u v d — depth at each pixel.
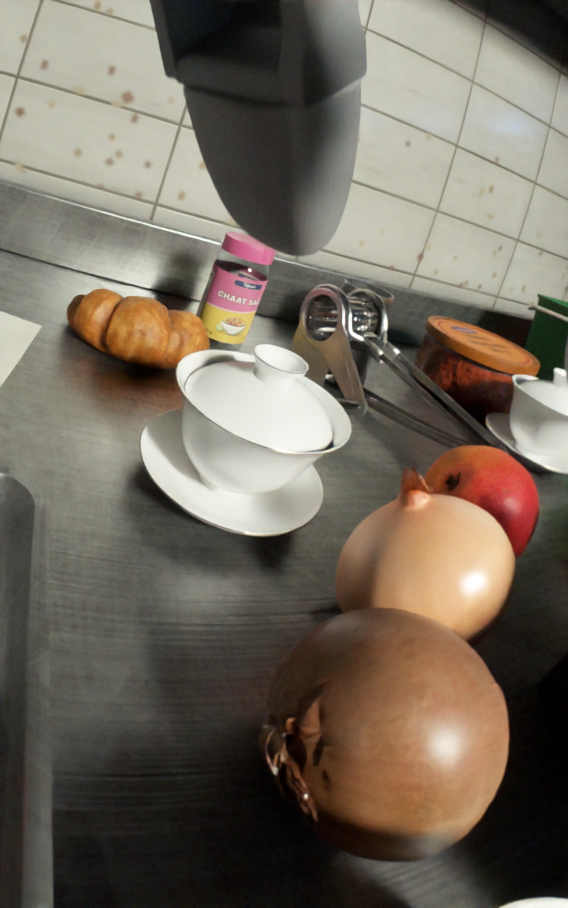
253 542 0.196
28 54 0.528
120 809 0.065
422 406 0.405
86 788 0.069
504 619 0.143
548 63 0.601
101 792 0.069
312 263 0.598
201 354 0.266
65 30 0.528
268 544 0.196
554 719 0.082
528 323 0.639
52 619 0.129
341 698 0.072
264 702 0.106
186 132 0.558
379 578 0.131
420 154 0.594
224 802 0.069
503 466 0.183
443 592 0.113
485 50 0.585
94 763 0.077
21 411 0.258
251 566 0.179
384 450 0.310
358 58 0.055
